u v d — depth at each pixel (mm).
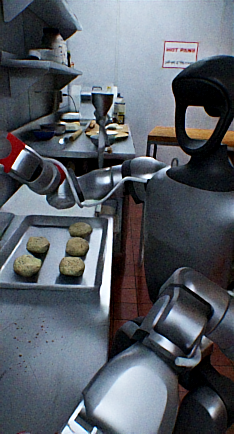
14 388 412
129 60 3756
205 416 604
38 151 1846
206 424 601
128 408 274
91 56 3743
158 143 1963
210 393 624
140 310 1904
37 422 372
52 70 2155
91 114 3440
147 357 296
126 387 281
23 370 438
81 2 3524
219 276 523
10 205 1333
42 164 571
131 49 3708
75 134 2208
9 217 887
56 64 1834
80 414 277
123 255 2152
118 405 273
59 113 3272
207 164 525
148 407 277
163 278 606
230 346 347
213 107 465
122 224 2064
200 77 441
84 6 3539
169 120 4031
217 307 342
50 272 663
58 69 1940
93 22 3601
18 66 1719
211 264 515
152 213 587
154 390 283
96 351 473
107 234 784
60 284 584
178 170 569
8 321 526
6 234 821
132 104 3958
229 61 447
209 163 523
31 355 462
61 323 526
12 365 445
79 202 639
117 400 275
